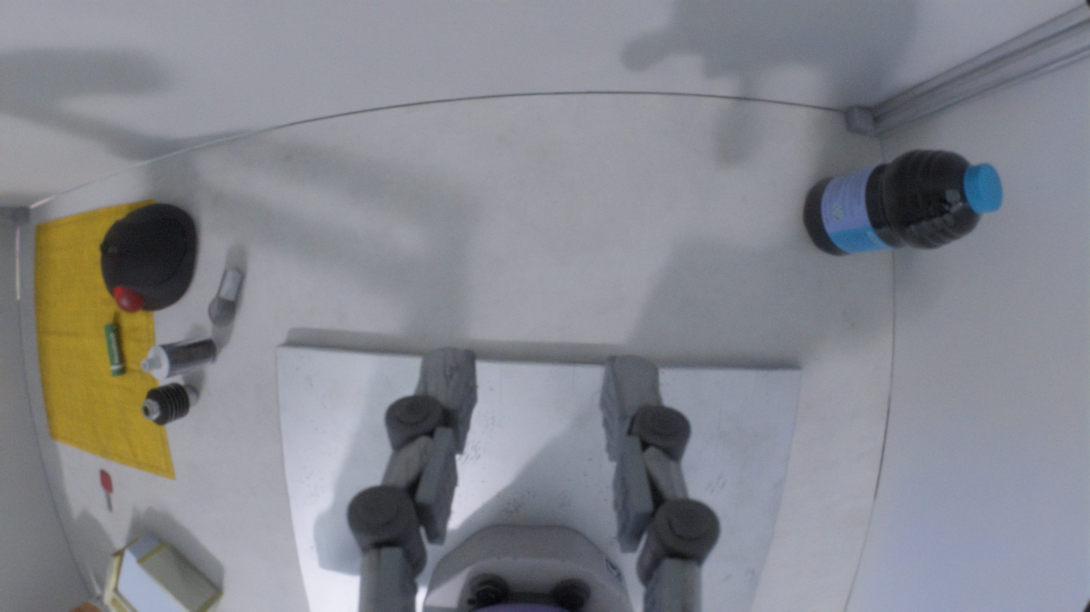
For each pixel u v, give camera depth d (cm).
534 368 30.4
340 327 31.9
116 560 28.4
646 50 24.1
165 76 18.8
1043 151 13.9
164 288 29.8
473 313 31.7
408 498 8.0
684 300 31.4
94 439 32.9
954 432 23.1
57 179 27.5
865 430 31.7
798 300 31.3
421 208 31.4
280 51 20.1
